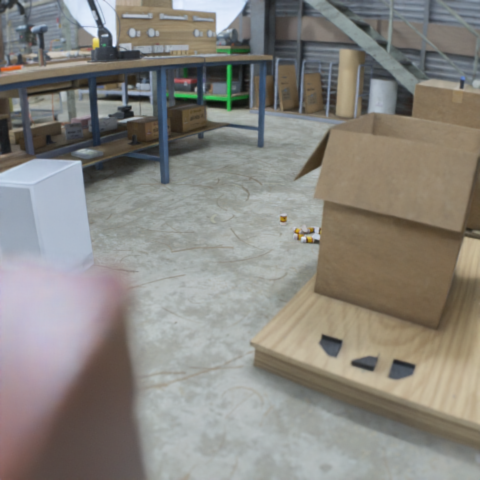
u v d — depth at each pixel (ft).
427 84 6.456
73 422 0.468
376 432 3.287
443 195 3.300
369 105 15.867
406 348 3.739
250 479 2.921
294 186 8.946
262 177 9.480
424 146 3.416
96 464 0.534
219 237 6.654
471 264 5.194
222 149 11.816
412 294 3.983
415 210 3.396
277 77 16.725
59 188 4.887
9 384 0.437
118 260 5.950
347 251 4.214
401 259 3.923
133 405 0.688
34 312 0.565
